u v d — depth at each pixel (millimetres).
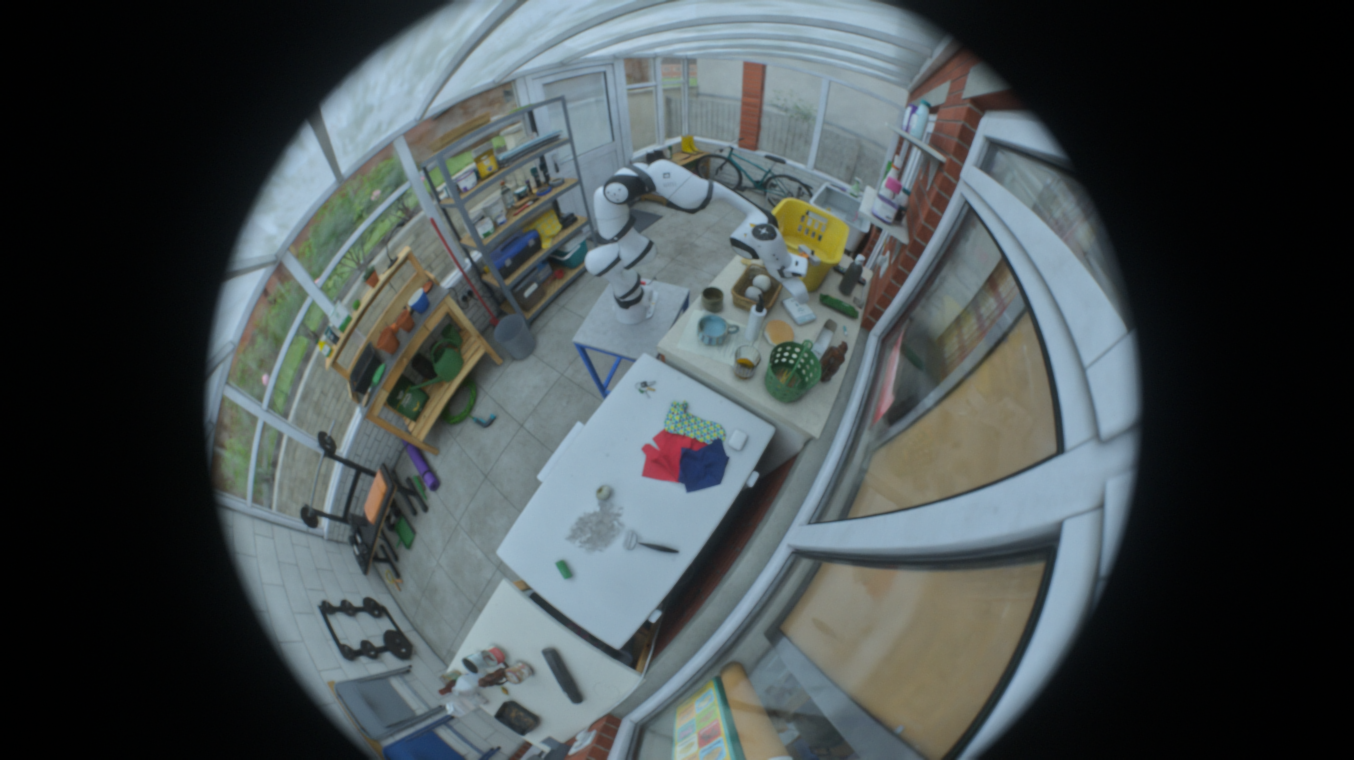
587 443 961
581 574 799
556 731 457
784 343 877
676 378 1040
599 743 341
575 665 623
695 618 731
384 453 1610
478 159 926
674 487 903
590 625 729
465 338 1924
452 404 1975
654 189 679
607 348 1241
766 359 993
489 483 1742
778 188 2762
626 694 579
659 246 2520
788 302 1066
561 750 321
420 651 964
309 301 490
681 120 3596
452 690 347
